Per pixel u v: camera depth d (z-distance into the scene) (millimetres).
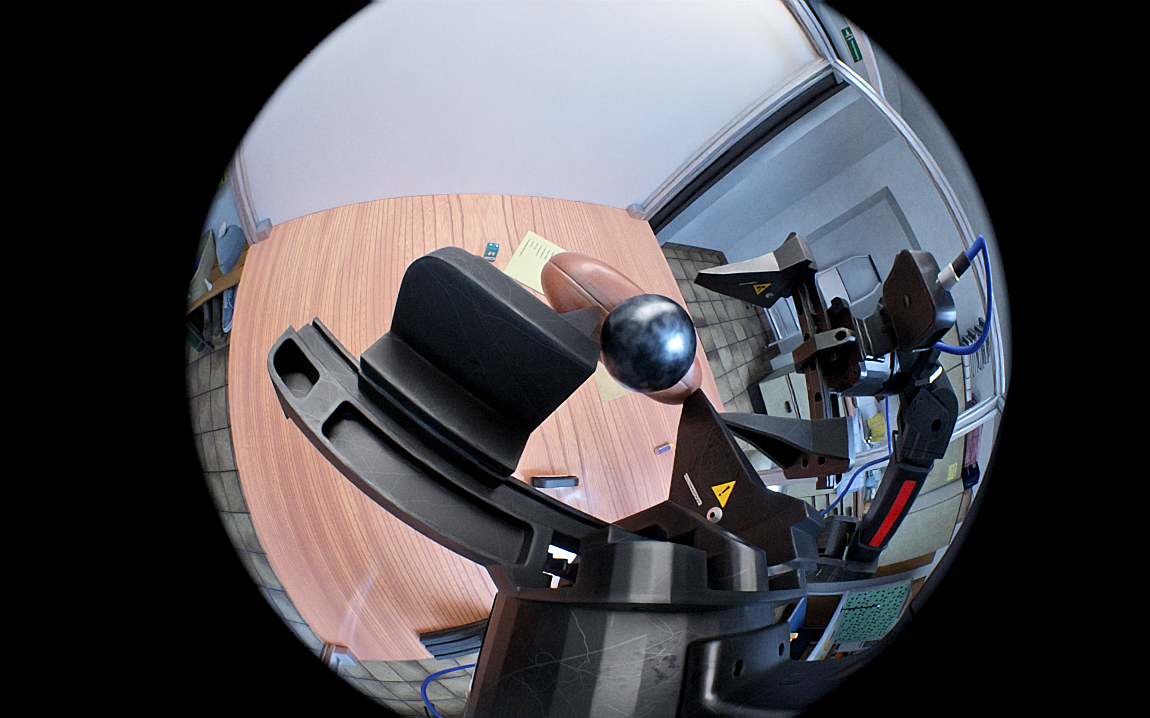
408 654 184
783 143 1164
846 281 1953
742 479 82
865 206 1459
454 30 168
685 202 1842
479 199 598
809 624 1669
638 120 516
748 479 80
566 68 335
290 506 196
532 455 486
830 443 102
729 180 1575
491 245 523
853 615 1004
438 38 170
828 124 882
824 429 107
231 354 167
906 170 814
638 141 588
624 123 519
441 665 504
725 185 1612
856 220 1681
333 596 165
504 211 626
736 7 158
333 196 351
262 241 240
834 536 215
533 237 639
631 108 475
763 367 2534
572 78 364
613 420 597
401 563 289
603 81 386
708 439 105
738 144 1290
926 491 806
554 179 653
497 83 324
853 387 128
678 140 605
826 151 1163
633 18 228
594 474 534
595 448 554
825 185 1602
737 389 2152
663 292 826
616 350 89
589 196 767
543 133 492
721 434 101
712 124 551
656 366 88
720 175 1574
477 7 137
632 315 88
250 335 215
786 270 151
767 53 276
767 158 1298
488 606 330
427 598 281
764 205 1886
